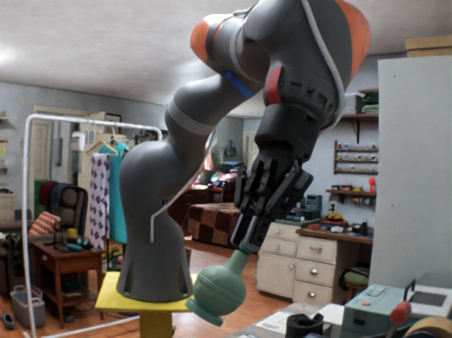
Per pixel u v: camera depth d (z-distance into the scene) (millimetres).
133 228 1012
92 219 2373
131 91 5991
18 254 2657
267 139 443
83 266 2625
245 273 4403
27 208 5326
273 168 434
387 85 968
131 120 6821
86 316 2768
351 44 451
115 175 2326
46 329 2397
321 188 3755
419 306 682
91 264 2679
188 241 6154
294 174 396
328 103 444
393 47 3072
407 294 723
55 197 3242
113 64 4238
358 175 3487
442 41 1022
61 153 7276
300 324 796
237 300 399
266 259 3555
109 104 6443
